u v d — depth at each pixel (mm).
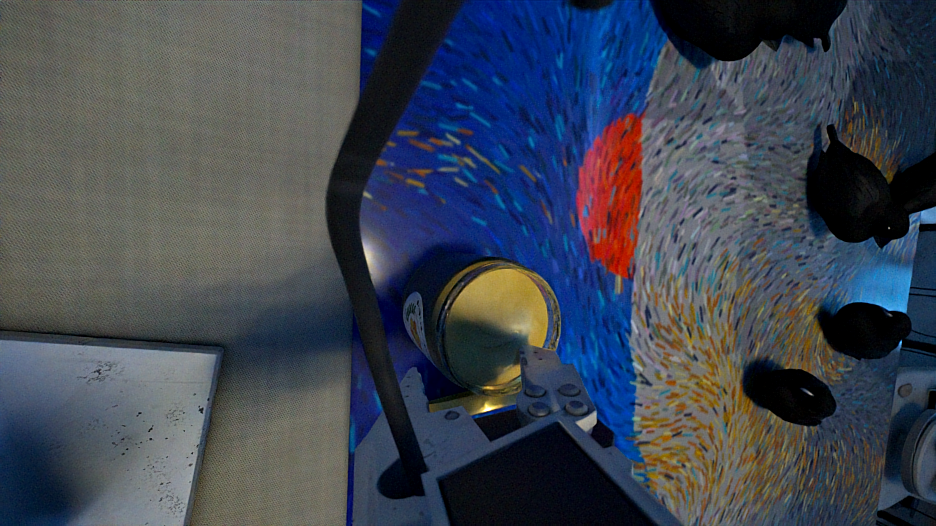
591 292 296
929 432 1276
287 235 211
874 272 465
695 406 358
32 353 167
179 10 183
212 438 206
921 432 1291
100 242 180
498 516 54
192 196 192
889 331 373
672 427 348
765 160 363
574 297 289
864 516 517
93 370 175
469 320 181
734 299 365
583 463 59
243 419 211
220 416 207
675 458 354
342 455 235
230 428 209
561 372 120
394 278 233
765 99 355
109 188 179
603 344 306
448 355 179
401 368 241
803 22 330
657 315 327
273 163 205
